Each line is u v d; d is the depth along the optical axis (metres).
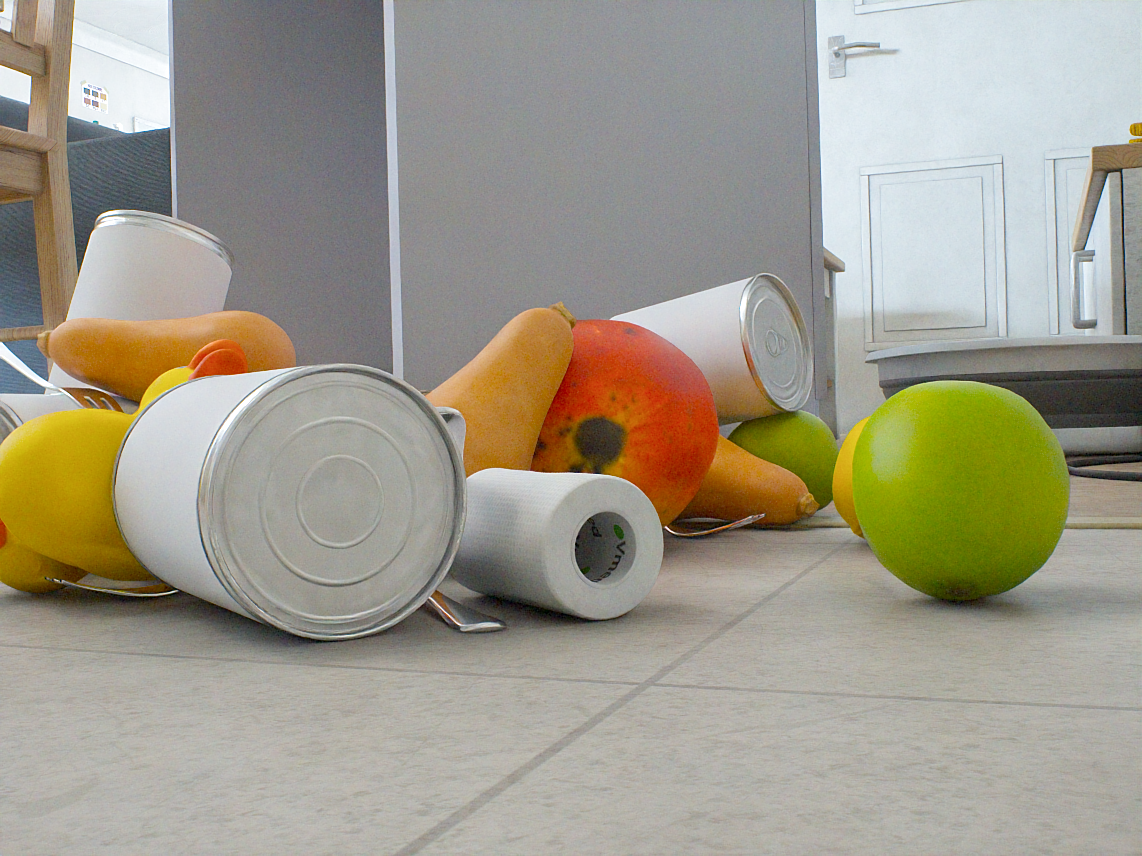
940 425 0.361
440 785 0.201
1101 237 1.974
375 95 1.674
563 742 0.227
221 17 1.544
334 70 1.637
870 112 3.098
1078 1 2.925
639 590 0.368
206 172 1.532
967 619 0.346
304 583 0.338
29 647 0.342
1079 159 2.933
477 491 0.402
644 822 0.180
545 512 0.355
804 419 0.686
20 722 0.252
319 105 1.624
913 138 3.064
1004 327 2.995
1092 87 2.920
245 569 0.329
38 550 0.413
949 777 0.197
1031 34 2.963
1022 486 0.354
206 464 0.326
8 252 2.179
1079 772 0.197
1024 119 2.974
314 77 1.620
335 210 1.637
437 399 0.482
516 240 1.102
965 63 3.017
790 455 0.673
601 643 0.326
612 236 1.168
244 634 0.356
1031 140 2.969
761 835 0.173
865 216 3.103
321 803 0.193
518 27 1.105
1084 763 0.202
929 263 3.054
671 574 0.467
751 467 0.636
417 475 0.358
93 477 0.409
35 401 0.528
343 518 0.345
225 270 0.678
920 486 0.357
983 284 3.011
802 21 1.328
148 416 0.406
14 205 2.174
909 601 0.383
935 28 3.039
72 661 0.319
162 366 0.562
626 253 1.178
